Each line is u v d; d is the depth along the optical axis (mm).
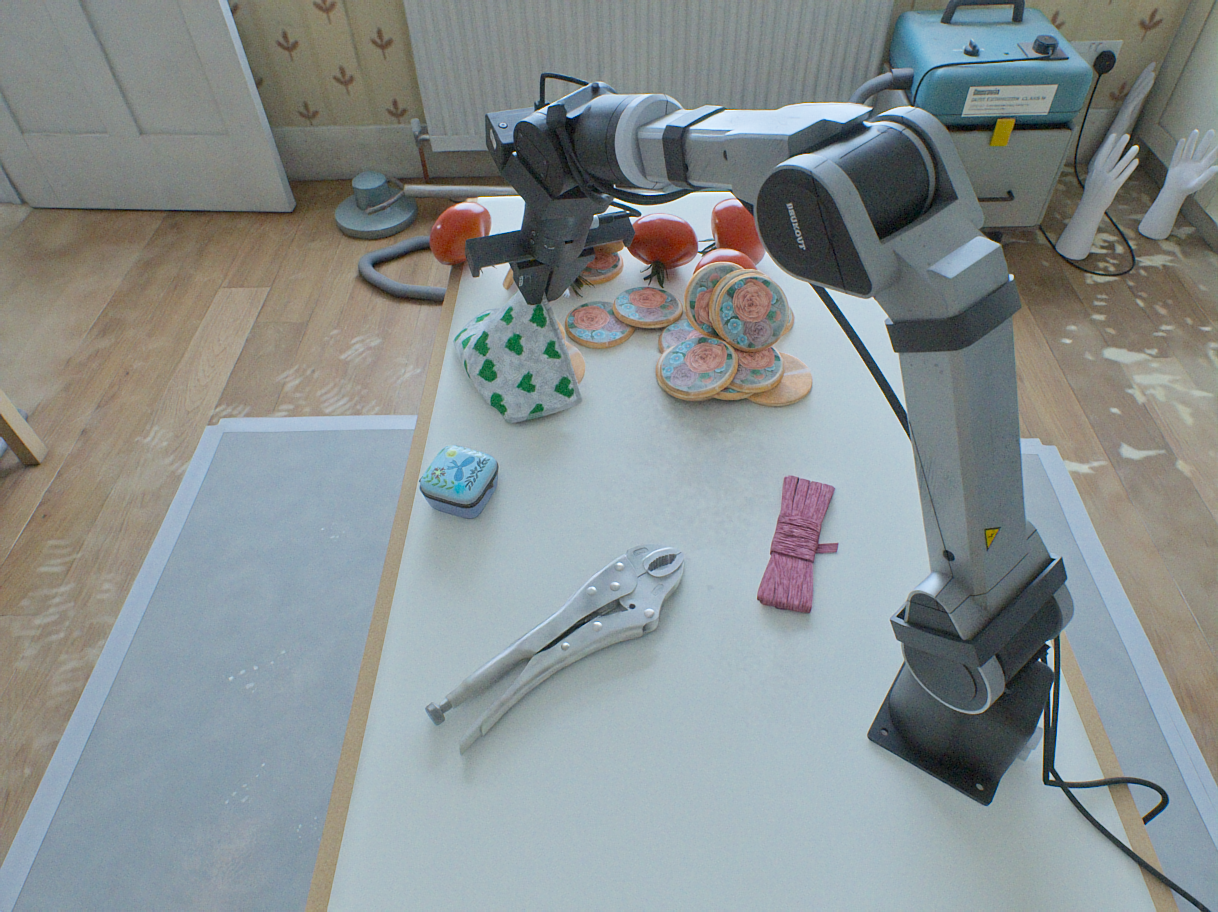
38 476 1814
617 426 835
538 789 594
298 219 2487
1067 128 2030
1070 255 2244
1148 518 1664
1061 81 1926
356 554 1648
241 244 2405
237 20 2306
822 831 570
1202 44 2222
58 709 1445
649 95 534
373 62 2388
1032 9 2144
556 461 805
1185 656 1460
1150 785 584
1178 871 1223
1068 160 2581
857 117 434
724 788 591
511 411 831
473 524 756
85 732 1411
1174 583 1561
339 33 2330
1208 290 2150
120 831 1299
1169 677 1434
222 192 2468
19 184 2498
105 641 1534
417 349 2070
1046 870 550
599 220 733
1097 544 1622
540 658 645
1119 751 1347
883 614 683
